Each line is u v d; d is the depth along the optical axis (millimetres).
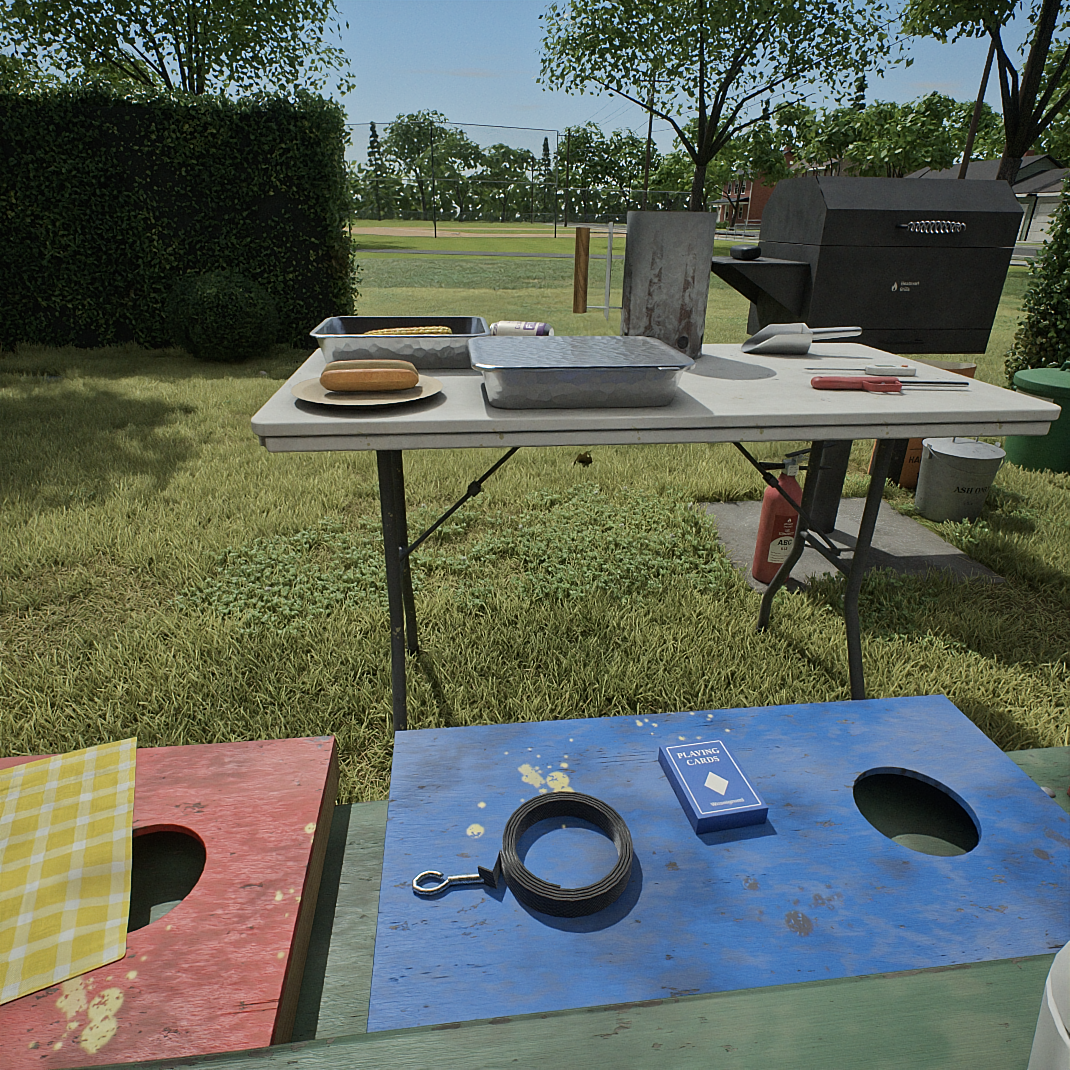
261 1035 448
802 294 1928
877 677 1613
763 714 746
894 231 1840
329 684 1554
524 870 542
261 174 4896
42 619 1835
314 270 5196
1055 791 722
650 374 1000
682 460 3060
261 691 1521
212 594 1911
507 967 490
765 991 226
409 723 1430
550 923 521
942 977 230
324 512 2499
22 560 2104
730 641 1722
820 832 603
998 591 2029
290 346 5343
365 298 8574
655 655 1681
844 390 1155
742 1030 215
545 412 998
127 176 4814
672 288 1311
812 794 642
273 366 4725
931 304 1933
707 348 1514
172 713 1478
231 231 5023
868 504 1305
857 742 708
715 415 1000
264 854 574
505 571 2134
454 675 1606
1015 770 674
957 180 1888
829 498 2328
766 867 569
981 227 1862
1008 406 1069
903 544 2335
